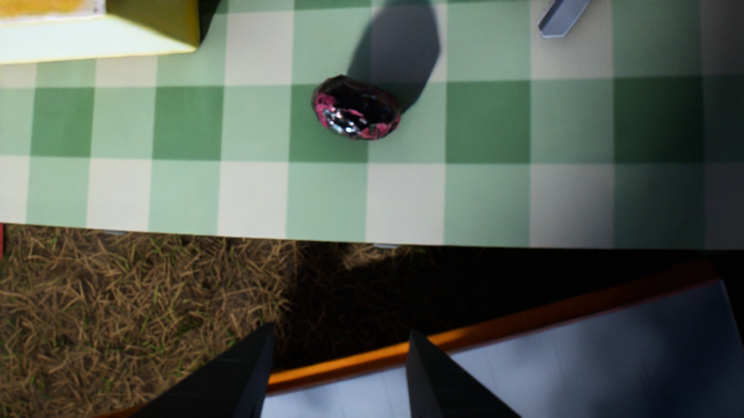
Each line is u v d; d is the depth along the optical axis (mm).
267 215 338
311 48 344
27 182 380
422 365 187
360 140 330
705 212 282
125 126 367
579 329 429
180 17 349
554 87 308
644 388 412
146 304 1181
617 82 300
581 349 427
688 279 486
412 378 196
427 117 323
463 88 320
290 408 476
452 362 186
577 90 305
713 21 291
